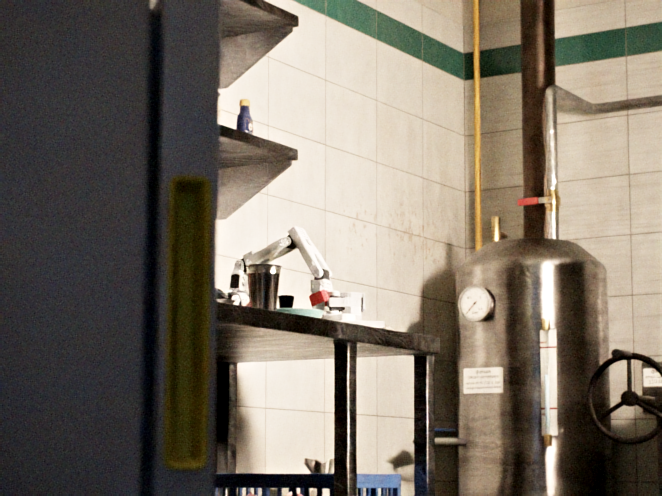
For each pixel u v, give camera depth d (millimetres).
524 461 4504
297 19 4045
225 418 4014
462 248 5308
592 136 5123
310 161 4525
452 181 5281
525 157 4910
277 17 3969
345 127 4708
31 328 1027
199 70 1084
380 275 4821
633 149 5039
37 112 1048
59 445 1022
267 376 4257
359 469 4630
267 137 4344
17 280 1029
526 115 4922
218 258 4105
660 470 4101
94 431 1029
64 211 1044
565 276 4586
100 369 1036
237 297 3672
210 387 1055
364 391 4688
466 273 4707
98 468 1027
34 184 1041
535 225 4853
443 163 5235
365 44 4848
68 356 1031
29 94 1048
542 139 4886
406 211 4992
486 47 5380
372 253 4789
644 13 5077
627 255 5005
